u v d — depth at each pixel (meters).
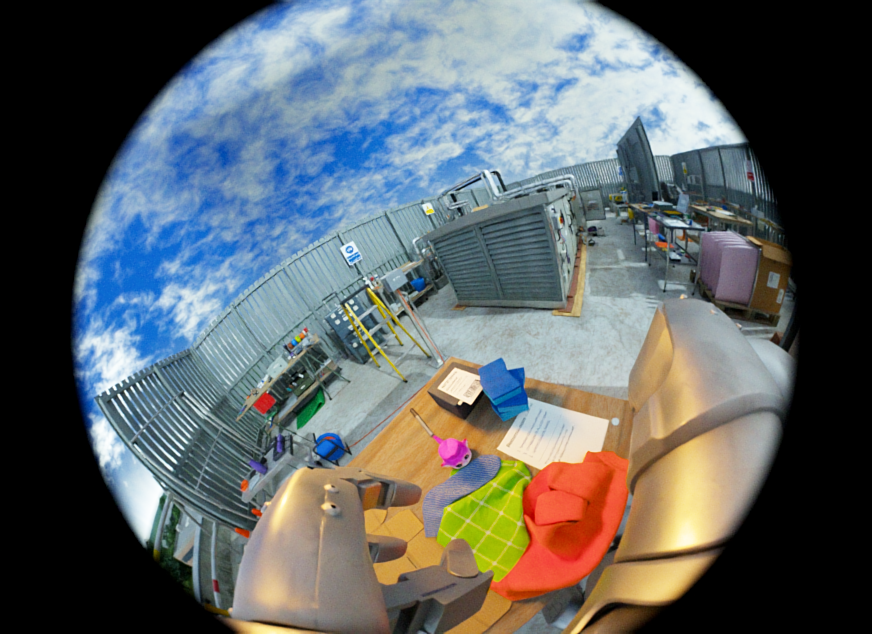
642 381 0.054
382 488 0.098
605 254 2.086
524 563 0.102
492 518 0.201
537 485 0.219
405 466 0.373
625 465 0.145
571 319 1.514
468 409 0.428
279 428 2.172
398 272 1.433
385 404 1.763
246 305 1.981
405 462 0.383
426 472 0.342
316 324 2.882
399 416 0.529
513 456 0.296
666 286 0.957
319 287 2.845
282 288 2.395
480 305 2.535
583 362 1.107
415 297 3.565
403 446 0.428
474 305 2.620
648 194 1.272
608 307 1.335
